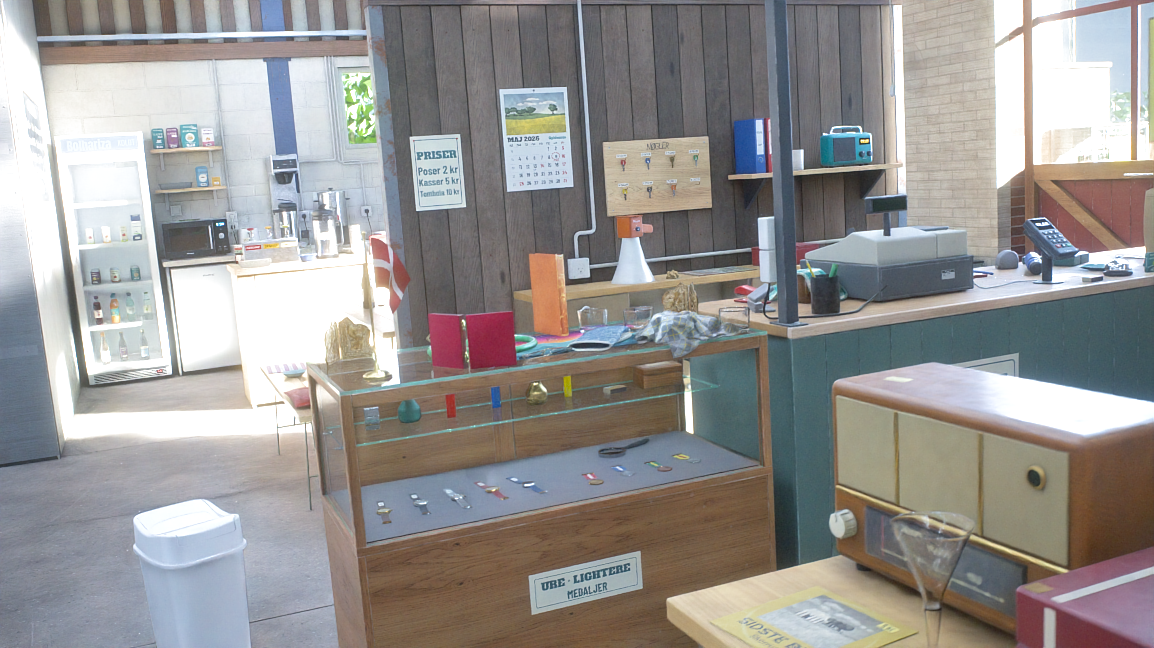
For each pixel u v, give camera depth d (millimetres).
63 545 4218
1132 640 876
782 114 2654
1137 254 3822
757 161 4584
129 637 3274
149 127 8325
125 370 7930
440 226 4248
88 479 5225
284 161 8376
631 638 2623
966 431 1207
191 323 8068
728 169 4744
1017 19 6846
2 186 5437
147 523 3015
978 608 1229
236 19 8534
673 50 4567
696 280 4444
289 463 5276
